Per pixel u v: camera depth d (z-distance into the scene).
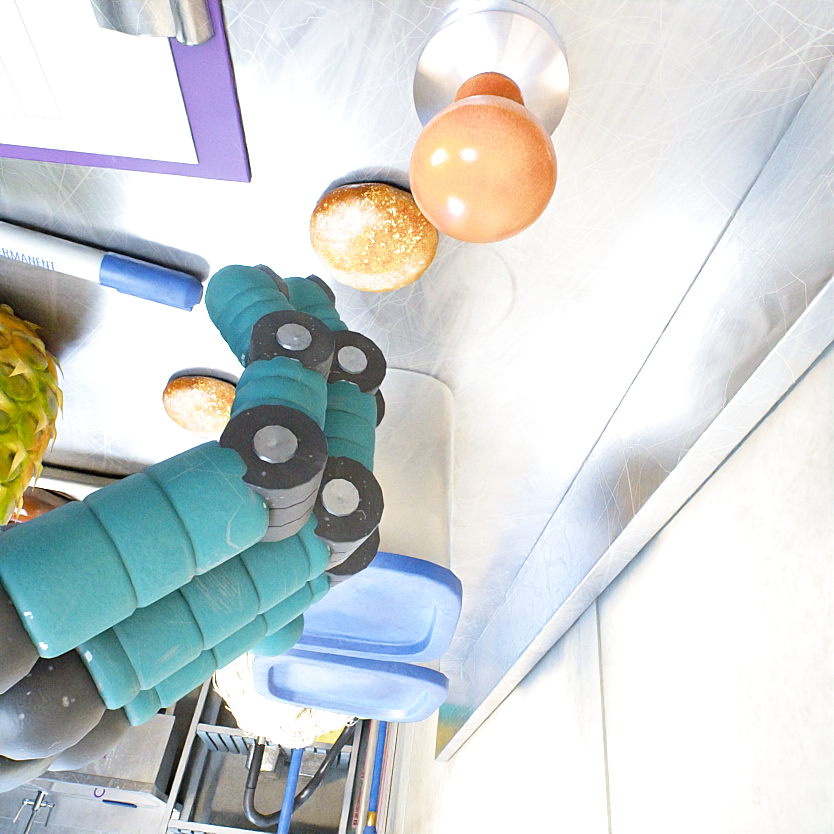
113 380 0.430
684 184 0.274
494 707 0.670
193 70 0.256
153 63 0.254
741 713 0.252
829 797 0.200
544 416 0.409
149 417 0.460
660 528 0.345
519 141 0.190
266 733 0.605
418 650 0.384
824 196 0.218
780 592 0.240
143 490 0.074
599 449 0.415
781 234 0.241
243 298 0.100
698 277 0.308
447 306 0.344
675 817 0.288
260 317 0.099
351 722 2.517
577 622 0.465
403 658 0.394
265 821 2.245
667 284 0.316
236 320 0.100
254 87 0.261
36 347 0.372
